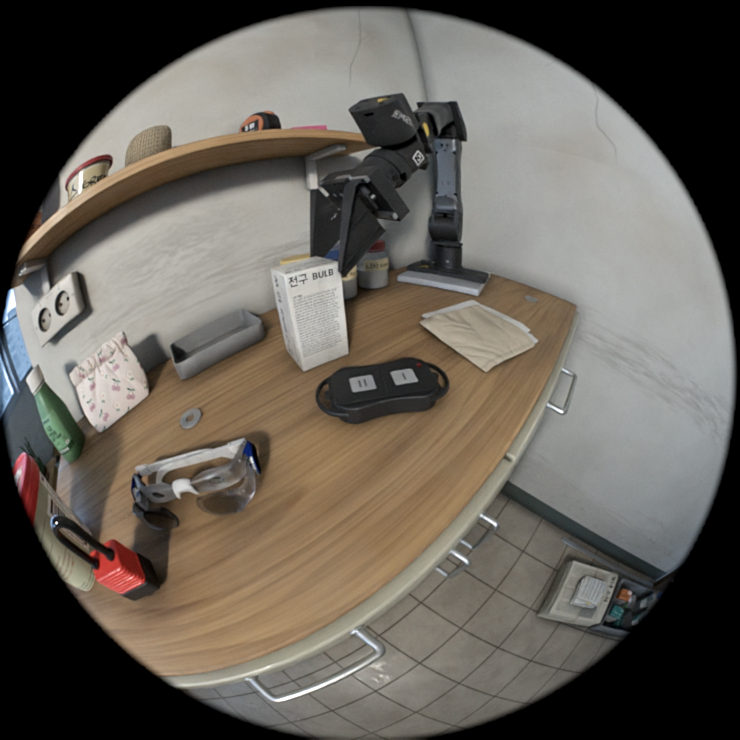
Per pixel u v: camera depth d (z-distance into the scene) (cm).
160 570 10.4
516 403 24.2
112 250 20.9
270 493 18.0
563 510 71.9
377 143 21.0
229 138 17.8
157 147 12.8
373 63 26.0
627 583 29.1
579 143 22.9
